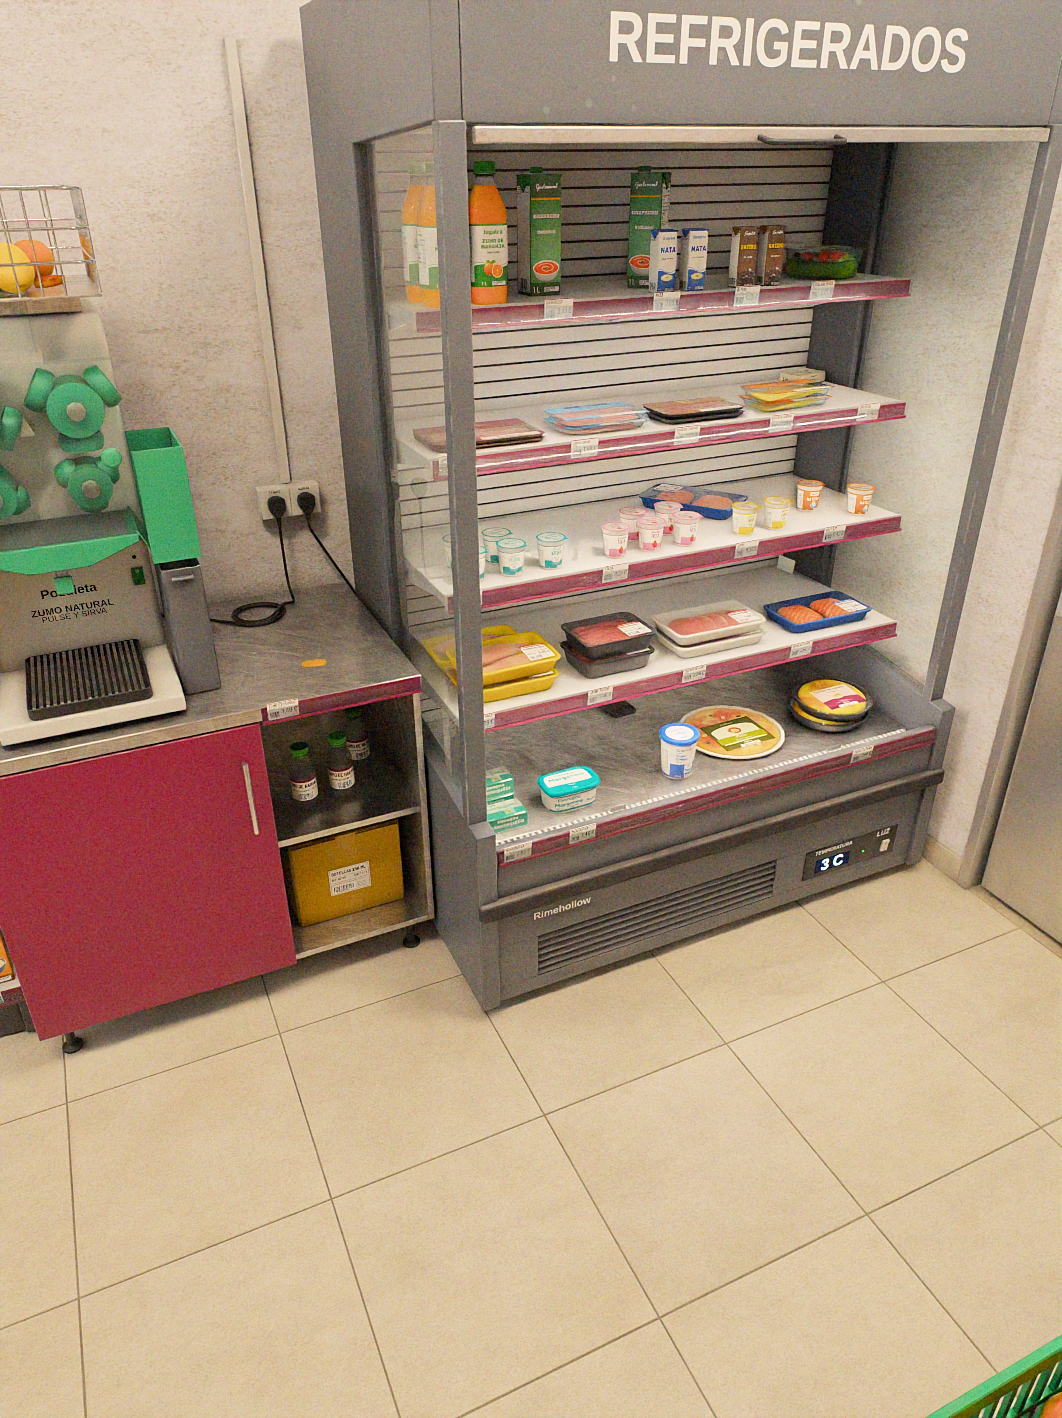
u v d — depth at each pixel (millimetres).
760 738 2502
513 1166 1928
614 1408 1550
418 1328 1661
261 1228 1821
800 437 2717
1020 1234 1794
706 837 2290
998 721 2440
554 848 2107
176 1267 1758
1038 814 2423
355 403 2149
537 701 2159
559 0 1442
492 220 1844
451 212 1495
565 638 2456
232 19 1953
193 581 1909
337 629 2290
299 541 2475
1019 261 2005
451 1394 1571
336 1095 2081
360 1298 1706
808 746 2499
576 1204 1856
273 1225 1826
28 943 1973
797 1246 1779
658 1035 2215
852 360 2483
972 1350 1620
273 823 2088
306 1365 1611
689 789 2338
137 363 2149
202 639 1967
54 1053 2189
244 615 2368
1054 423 2135
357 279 1948
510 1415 1543
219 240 2112
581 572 2118
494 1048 2188
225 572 2431
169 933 2100
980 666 2456
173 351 2168
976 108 1810
